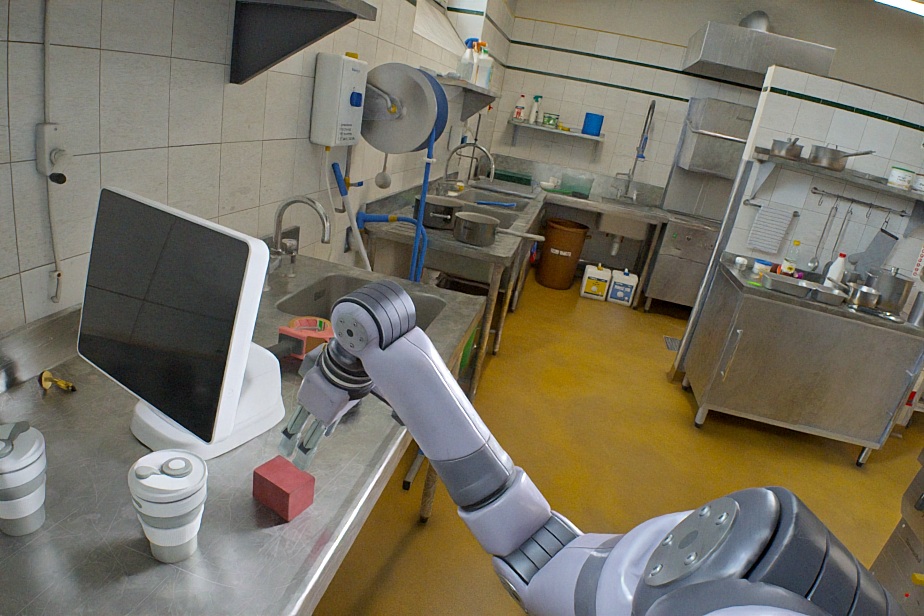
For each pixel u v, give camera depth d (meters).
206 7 1.187
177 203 1.280
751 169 3.062
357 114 1.931
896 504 2.580
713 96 4.844
